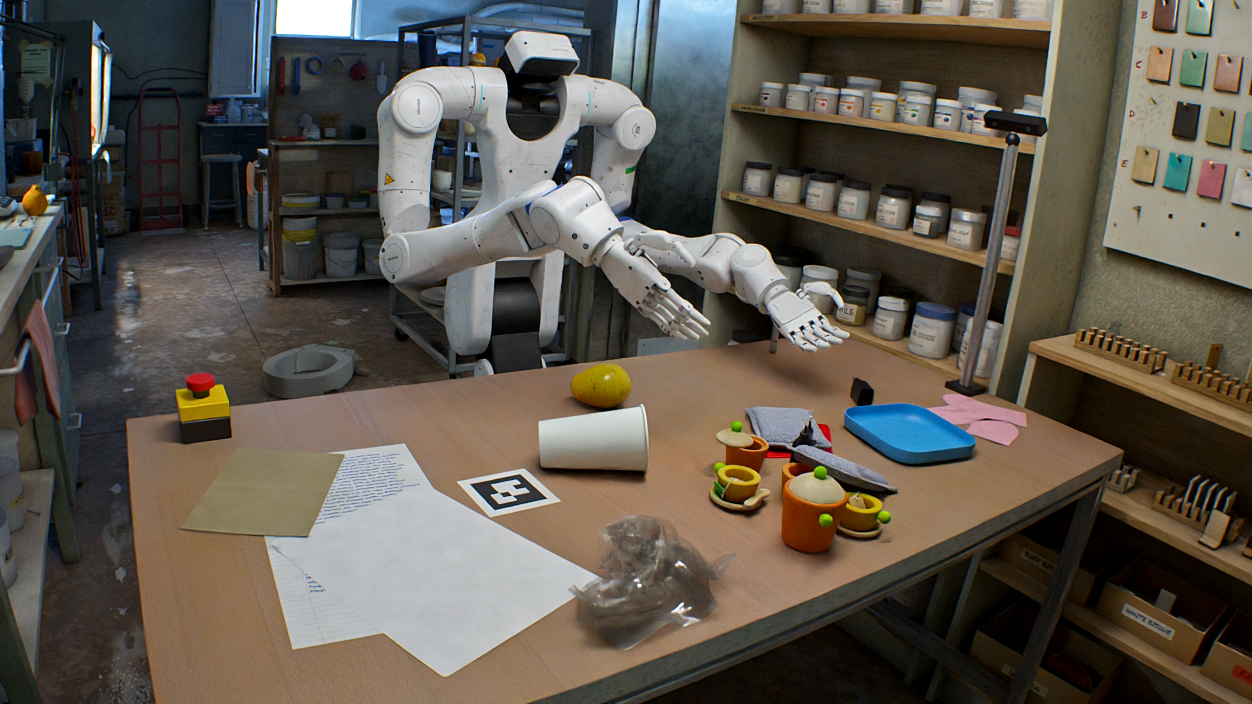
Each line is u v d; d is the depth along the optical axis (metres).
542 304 1.616
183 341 3.584
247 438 1.021
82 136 3.601
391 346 3.787
